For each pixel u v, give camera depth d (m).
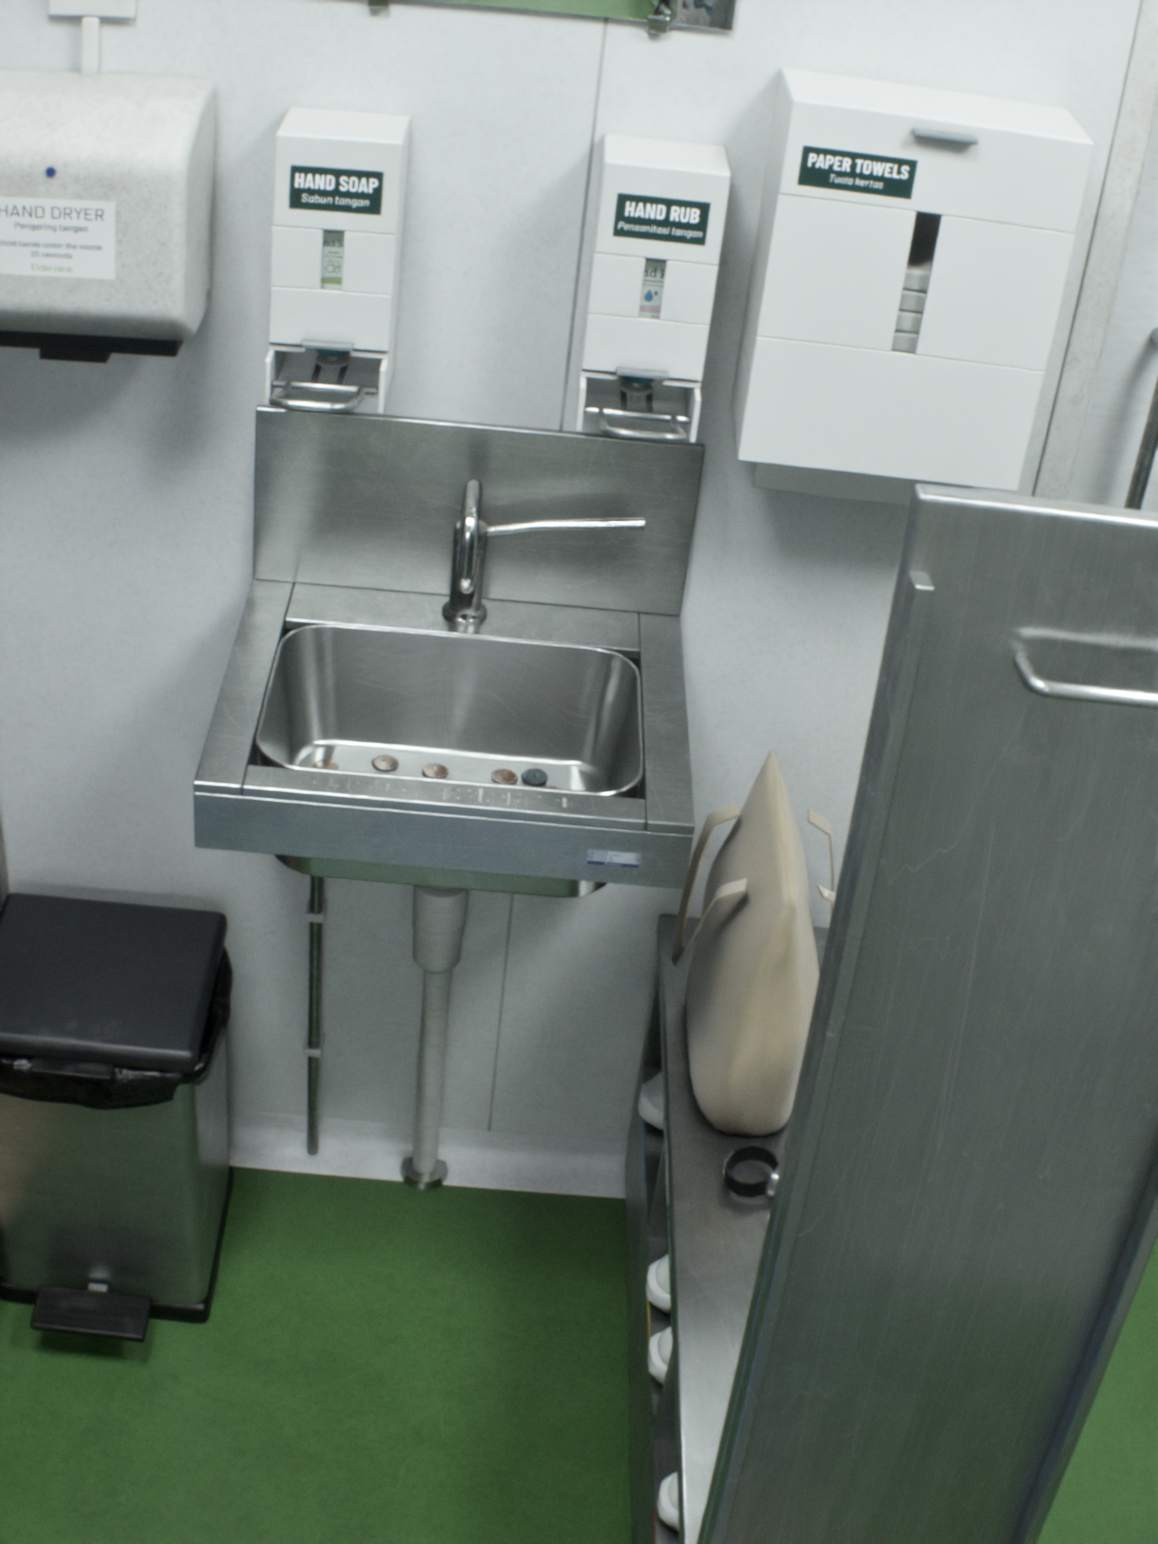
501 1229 2.454
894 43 1.706
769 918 1.881
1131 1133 1.305
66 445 1.945
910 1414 1.442
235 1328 2.271
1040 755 1.156
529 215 1.808
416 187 1.791
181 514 1.994
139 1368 2.202
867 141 1.646
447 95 1.738
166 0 1.676
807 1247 1.350
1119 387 1.968
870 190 1.672
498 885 1.856
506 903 2.298
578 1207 2.499
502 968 2.357
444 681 2.002
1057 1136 1.304
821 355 1.768
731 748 2.169
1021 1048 1.265
